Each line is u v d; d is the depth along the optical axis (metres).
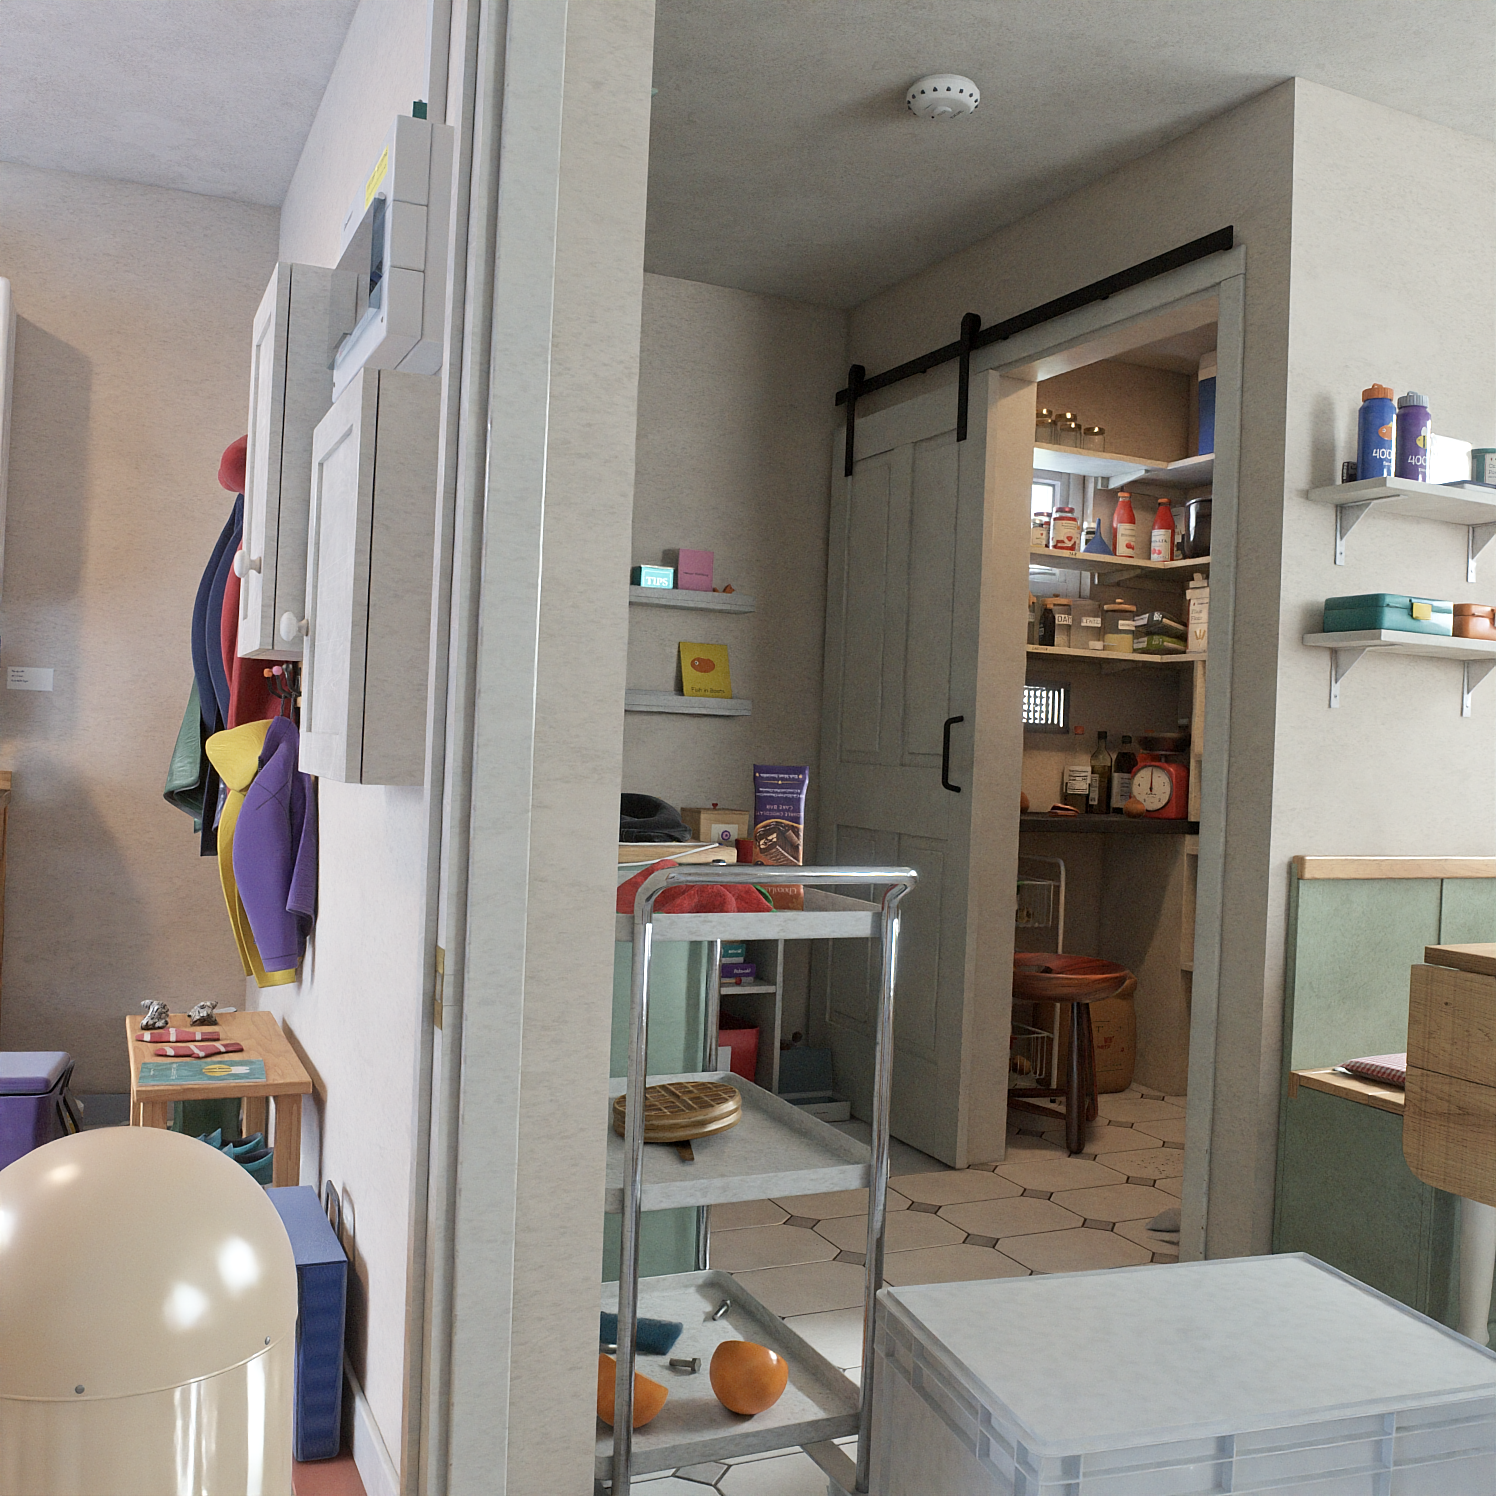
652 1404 1.710
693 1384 1.866
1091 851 4.772
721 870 1.571
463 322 1.444
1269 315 2.767
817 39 2.674
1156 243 3.077
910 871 1.672
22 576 3.428
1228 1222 2.774
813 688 4.328
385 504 1.644
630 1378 1.598
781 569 4.277
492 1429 1.422
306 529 2.021
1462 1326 2.360
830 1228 3.094
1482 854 2.969
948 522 3.706
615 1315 2.049
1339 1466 1.367
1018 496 3.645
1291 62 2.666
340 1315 2.010
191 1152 1.345
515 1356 1.445
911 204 3.481
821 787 4.280
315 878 2.575
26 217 3.414
